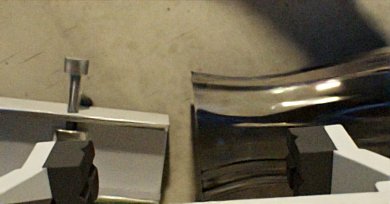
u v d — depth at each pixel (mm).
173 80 276
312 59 280
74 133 250
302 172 123
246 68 278
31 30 264
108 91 274
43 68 269
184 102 279
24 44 265
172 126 281
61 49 267
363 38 280
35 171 119
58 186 123
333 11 276
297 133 131
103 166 265
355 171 116
